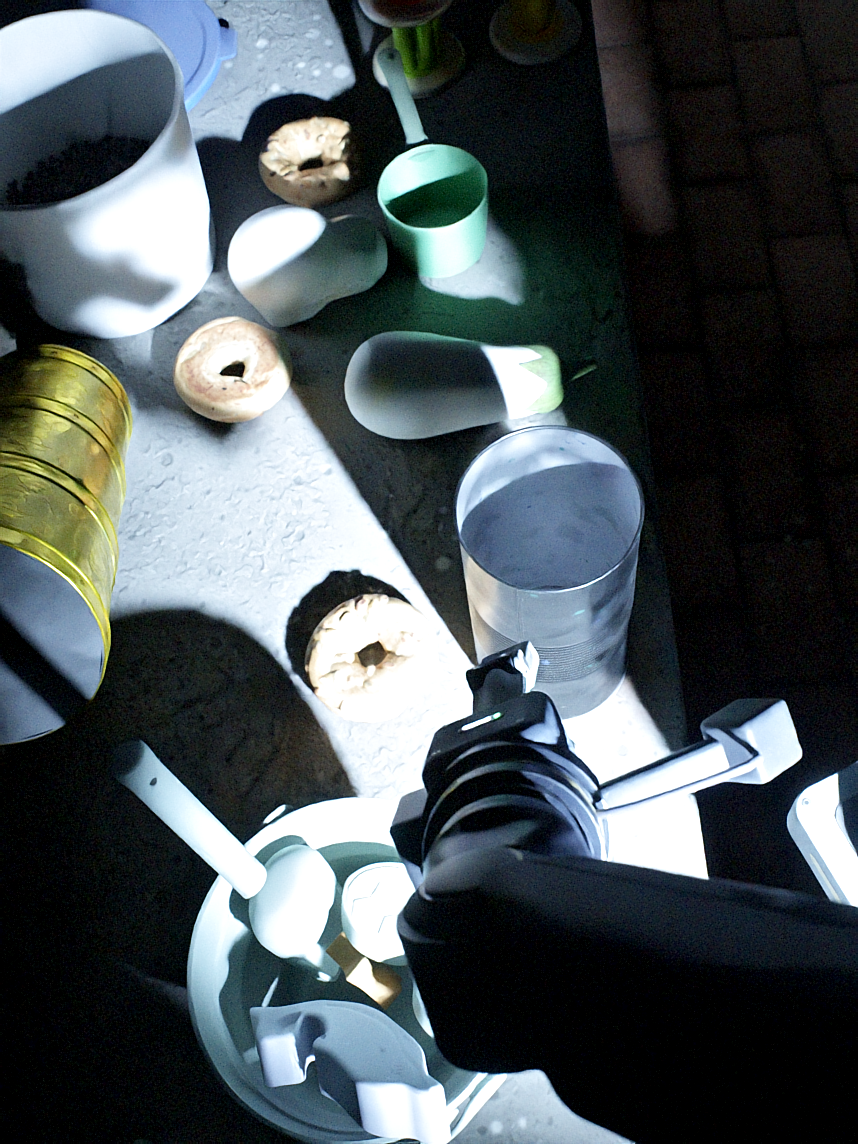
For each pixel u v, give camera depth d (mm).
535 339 997
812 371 1897
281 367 977
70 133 1060
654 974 299
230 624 916
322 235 981
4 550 698
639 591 895
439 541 928
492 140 1092
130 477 979
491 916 361
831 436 1847
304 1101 678
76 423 842
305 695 886
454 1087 668
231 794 860
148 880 840
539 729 476
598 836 456
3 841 862
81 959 822
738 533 1794
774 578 1758
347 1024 652
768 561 1770
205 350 990
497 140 1091
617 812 464
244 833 847
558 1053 341
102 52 999
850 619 1723
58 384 874
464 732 499
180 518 959
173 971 812
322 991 793
